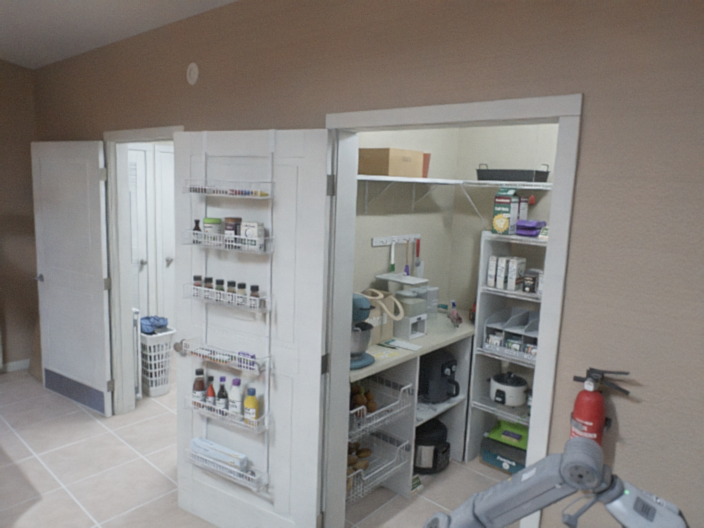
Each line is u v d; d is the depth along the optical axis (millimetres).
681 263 1379
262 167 2297
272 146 2250
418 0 1853
